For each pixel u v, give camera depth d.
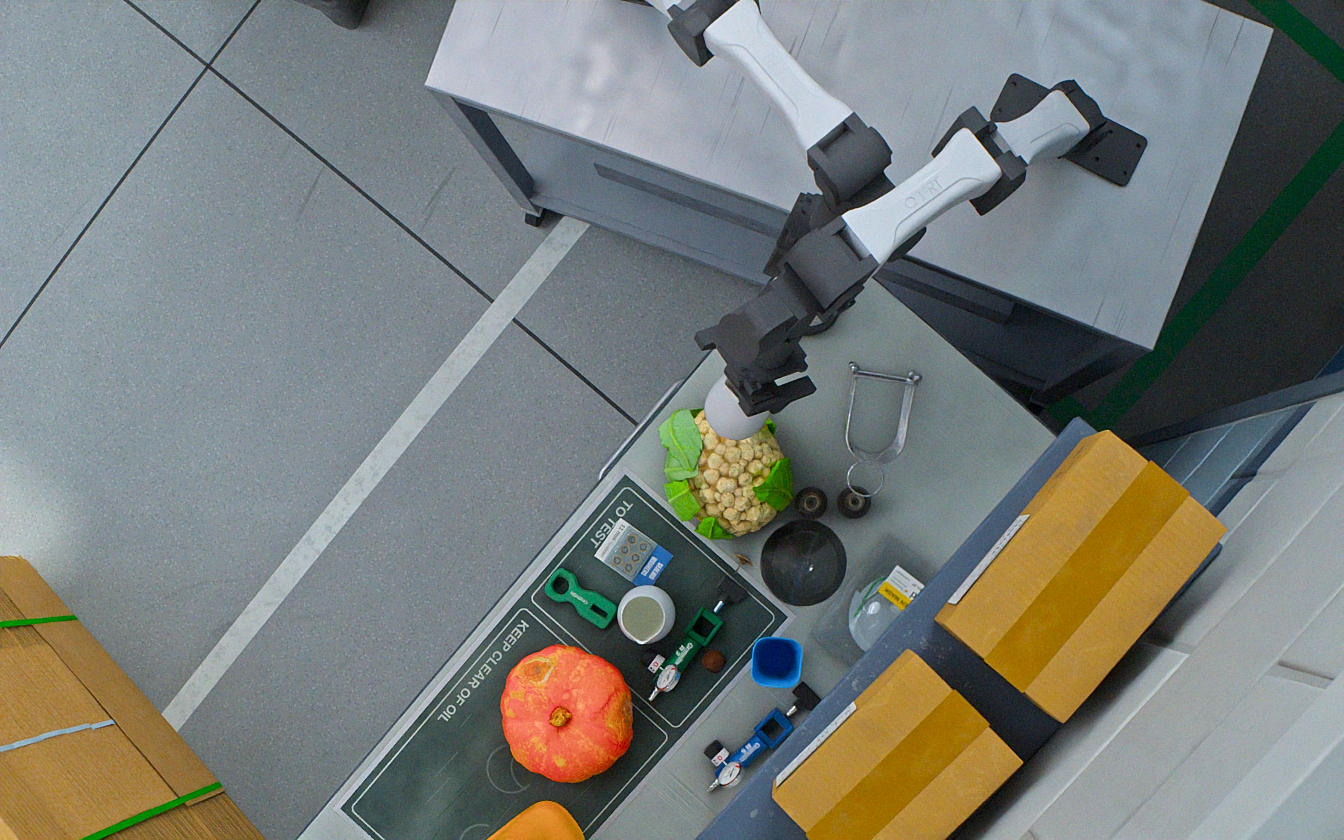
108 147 3.147
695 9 1.655
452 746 2.194
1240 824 0.804
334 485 3.118
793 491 2.054
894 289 2.632
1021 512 1.527
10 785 2.531
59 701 2.922
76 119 3.156
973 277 1.966
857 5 1.959
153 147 3.126
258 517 3.160
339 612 3.144
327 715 3.172
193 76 3.091
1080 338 2.583
